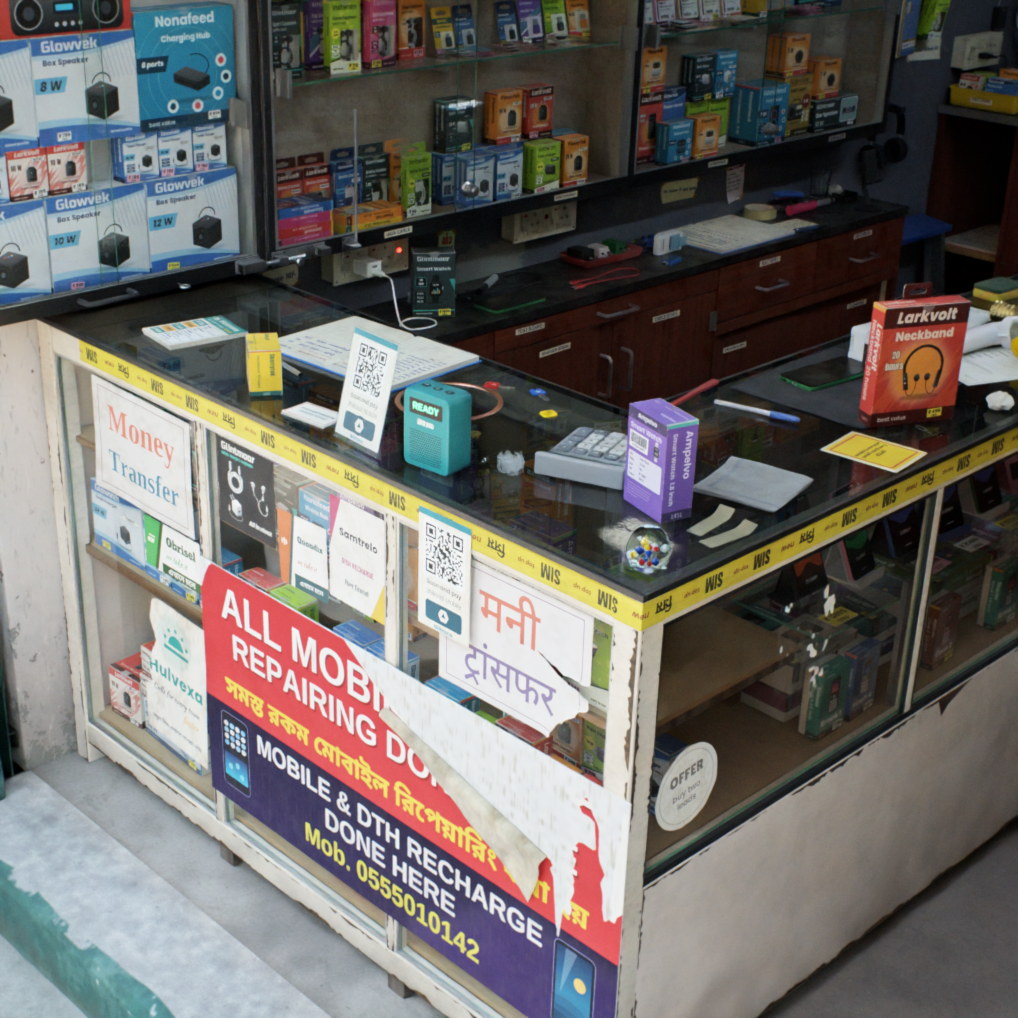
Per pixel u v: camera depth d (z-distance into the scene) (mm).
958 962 2763
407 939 2615
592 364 3727
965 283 5314
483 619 2212
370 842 2551
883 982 2711
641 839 2133
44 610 3112
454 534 2187
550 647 2126
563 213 3795
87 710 3189
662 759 2263
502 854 2295
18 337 2885
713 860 2291
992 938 2823
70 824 3049
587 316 3660
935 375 2474
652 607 1977
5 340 2868
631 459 2172
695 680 2224
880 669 2492
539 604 2118
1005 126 5170
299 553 2498
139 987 2654
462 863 2383
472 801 2297
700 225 4189
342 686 2486
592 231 3960
